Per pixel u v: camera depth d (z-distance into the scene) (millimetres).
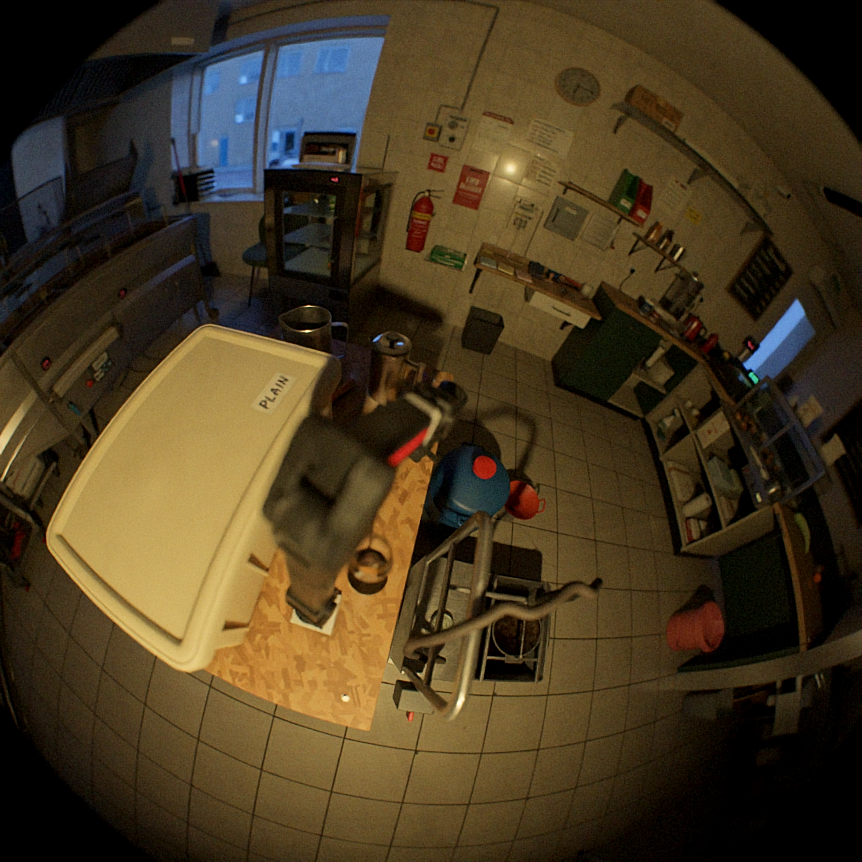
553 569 1369
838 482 923
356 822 423
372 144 1167
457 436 1742
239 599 356
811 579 598
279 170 995
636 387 2491
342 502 195
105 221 775
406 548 591
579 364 2047
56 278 547
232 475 372
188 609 244
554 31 488
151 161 1122
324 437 221
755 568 1158
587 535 1543
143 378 1349
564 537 1501
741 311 1535
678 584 1452
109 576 210
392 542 592
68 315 576
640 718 861
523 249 1841
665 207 1244
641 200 1252
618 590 1359
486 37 622
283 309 1751
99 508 252
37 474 585
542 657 816
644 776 588
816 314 1061
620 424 2303
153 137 909
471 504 1038
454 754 731
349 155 1507
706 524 1563
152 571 249
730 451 1730
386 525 611
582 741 794
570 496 1686
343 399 785
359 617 481
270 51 684
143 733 338
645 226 1416
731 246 1200
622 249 1615
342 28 620
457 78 920
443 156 1394
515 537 1437
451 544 616
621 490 1832
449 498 1046
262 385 482
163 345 1552
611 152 1098
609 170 1204
